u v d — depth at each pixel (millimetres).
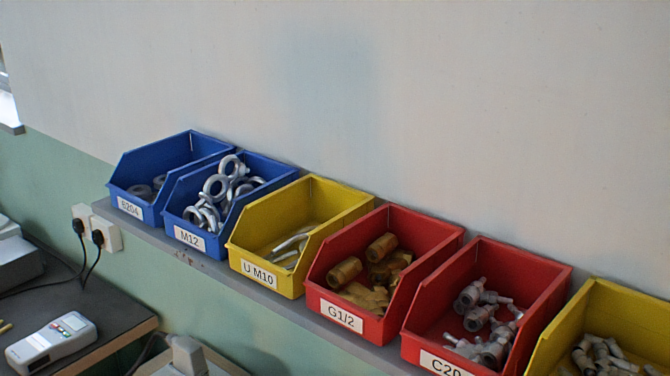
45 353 1626
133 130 1621
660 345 891
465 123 999
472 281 1054
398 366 908
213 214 1196
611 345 911
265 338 1558
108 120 1683
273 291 1066
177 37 1382
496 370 877
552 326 825
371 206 1140
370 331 943
